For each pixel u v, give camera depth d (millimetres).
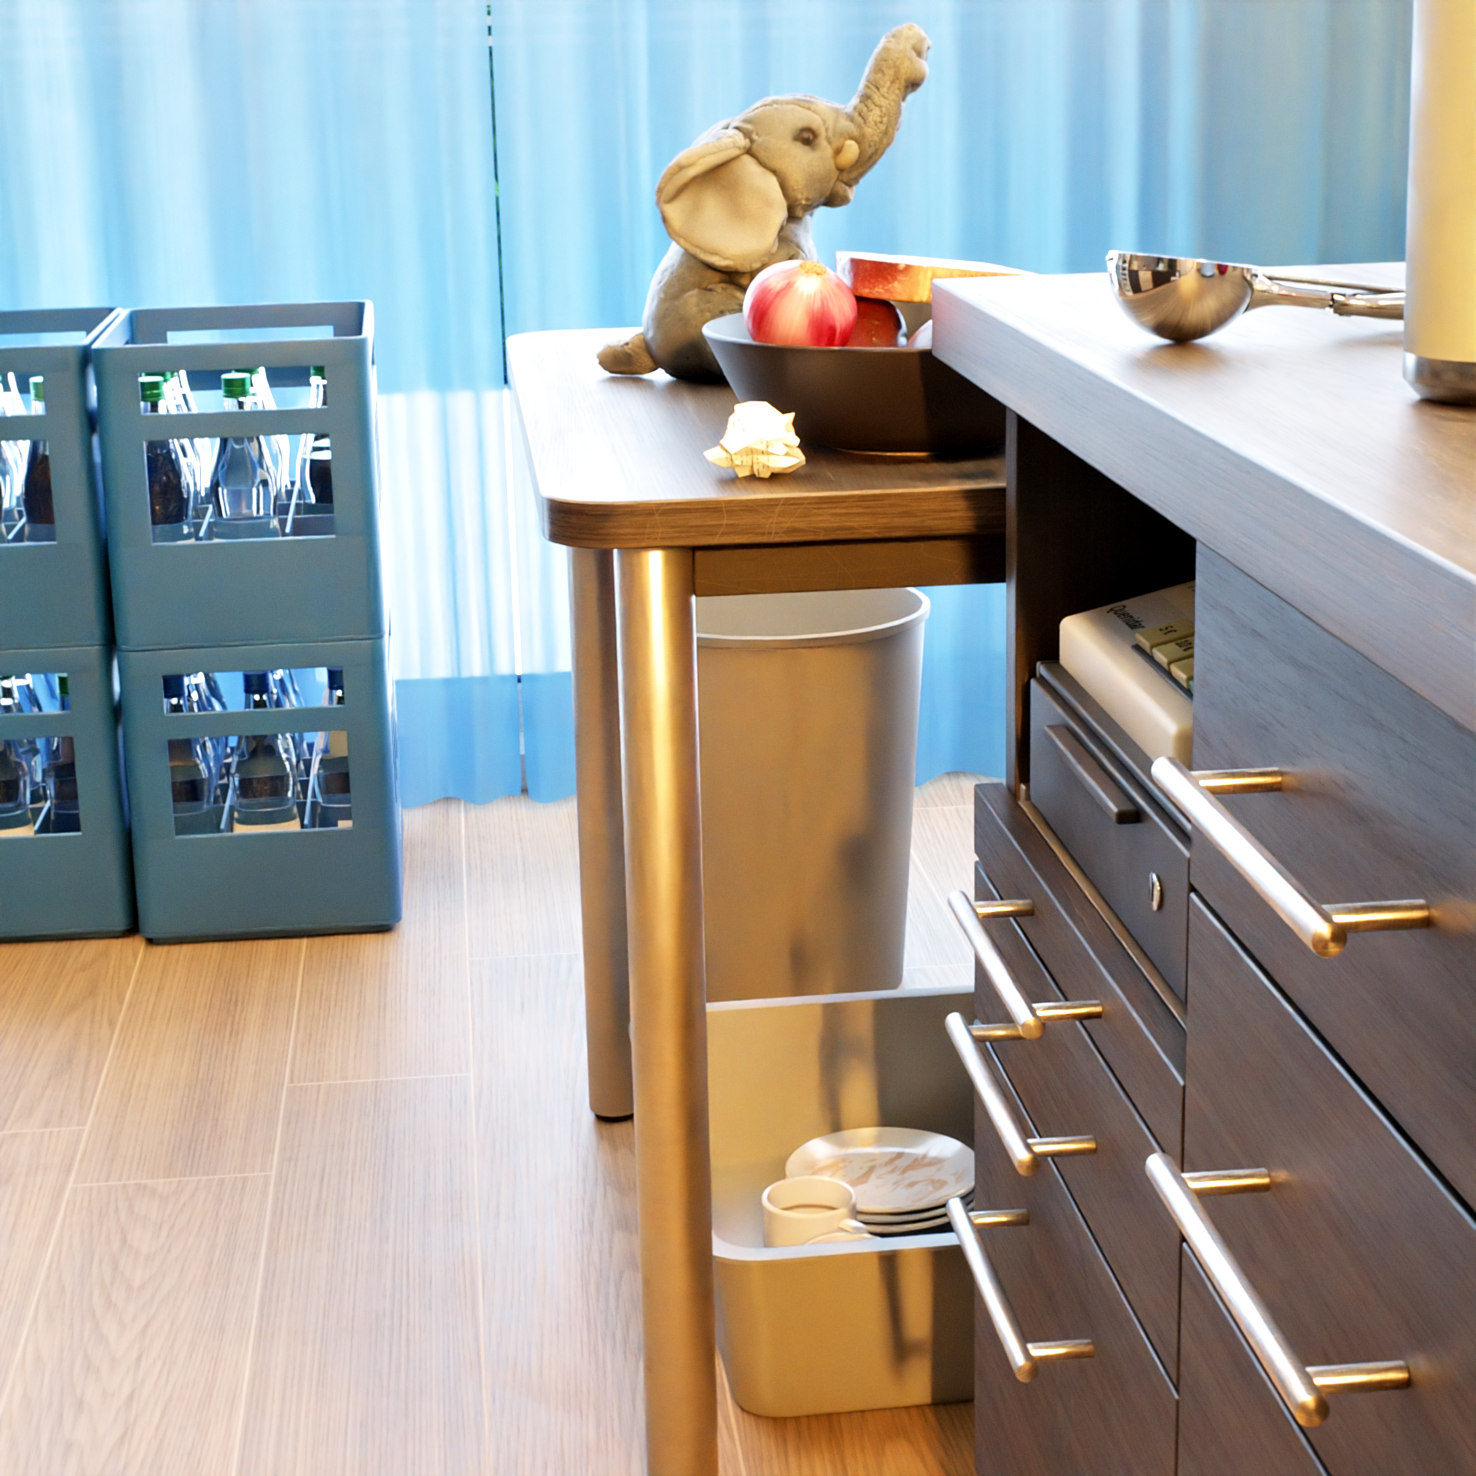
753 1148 2519
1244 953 1105
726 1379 2136
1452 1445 888
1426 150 1059
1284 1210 1063
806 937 2849
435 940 3153
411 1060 2797
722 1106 2509
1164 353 1257
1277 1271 1077
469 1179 2510
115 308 3375
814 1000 2513
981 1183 1718
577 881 3351
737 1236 2370
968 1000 2525
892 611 2983
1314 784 998
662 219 2091
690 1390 1862
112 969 3085
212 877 3136
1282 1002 1053
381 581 3083
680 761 1750
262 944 3155
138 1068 2794
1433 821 876
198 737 3094
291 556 3053
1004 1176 1639
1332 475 936
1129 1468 1349
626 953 2587
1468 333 1058
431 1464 2022
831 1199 2275
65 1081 2765
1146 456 1128
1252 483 980
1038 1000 1513
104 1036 2884
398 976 3039
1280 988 1065
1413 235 1075
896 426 1736
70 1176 2539
